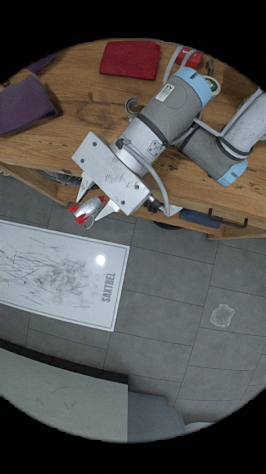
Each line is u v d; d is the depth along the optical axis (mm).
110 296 1201
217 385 1193
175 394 1192
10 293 1202
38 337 1201
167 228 1166
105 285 1203
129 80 421
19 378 902
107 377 1124
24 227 1210
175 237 1213
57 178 745
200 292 1206
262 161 417
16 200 1219
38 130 418
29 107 364
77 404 849
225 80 421
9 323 1203
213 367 1196
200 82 192
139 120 227
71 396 895
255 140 233
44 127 418
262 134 221
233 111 419
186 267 1210
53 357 1185
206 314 1203
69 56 423
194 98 204
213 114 419
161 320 1203
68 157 417
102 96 420
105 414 824
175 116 215
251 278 1208
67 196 1000
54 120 419
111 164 251
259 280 1207
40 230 1210
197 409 1189
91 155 254
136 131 230
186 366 1196
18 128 398
